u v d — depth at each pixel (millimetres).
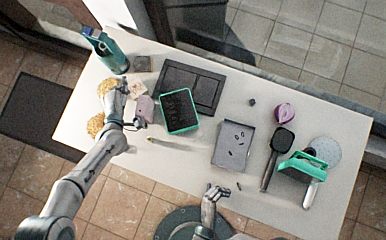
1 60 2068
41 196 1884
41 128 1958
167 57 1048
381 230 1744
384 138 1469
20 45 2083
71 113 1030
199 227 854
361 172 1809
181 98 968
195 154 983
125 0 910
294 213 934
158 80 1021
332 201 935
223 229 1748
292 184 950
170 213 1780
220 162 971
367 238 1740
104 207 1852
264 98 1004
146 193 1854
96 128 1001
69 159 1914
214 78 1012
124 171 1885
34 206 1875
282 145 951
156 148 993
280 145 949
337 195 937
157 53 1053
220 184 962
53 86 2006
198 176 970
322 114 985
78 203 589
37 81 2019
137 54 1056
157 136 1000
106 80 1033
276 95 1004
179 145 991
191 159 981
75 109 1032
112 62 927
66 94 1991
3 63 2063
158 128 1005
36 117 1973
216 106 995
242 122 994
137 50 1059
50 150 1931
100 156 700
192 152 985
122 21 1064
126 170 1885
